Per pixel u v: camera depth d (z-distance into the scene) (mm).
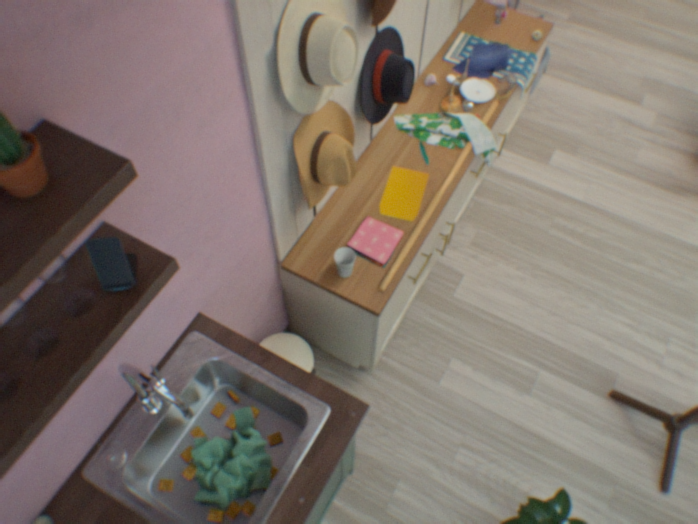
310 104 1762
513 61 2883
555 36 4018
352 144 2158
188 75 1316
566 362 2734
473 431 2561
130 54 1134
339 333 2502
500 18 3071
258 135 1682
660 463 2487
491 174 3352
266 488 1696
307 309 2481
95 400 1547
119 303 1158
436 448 2522
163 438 1722
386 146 2582
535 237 3116
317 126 1948
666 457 2436
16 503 1429
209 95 1419
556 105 3655
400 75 2157
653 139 3498
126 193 1300
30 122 997
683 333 2814
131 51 1133
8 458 1007
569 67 3846
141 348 1643
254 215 1922
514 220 3176
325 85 1692
